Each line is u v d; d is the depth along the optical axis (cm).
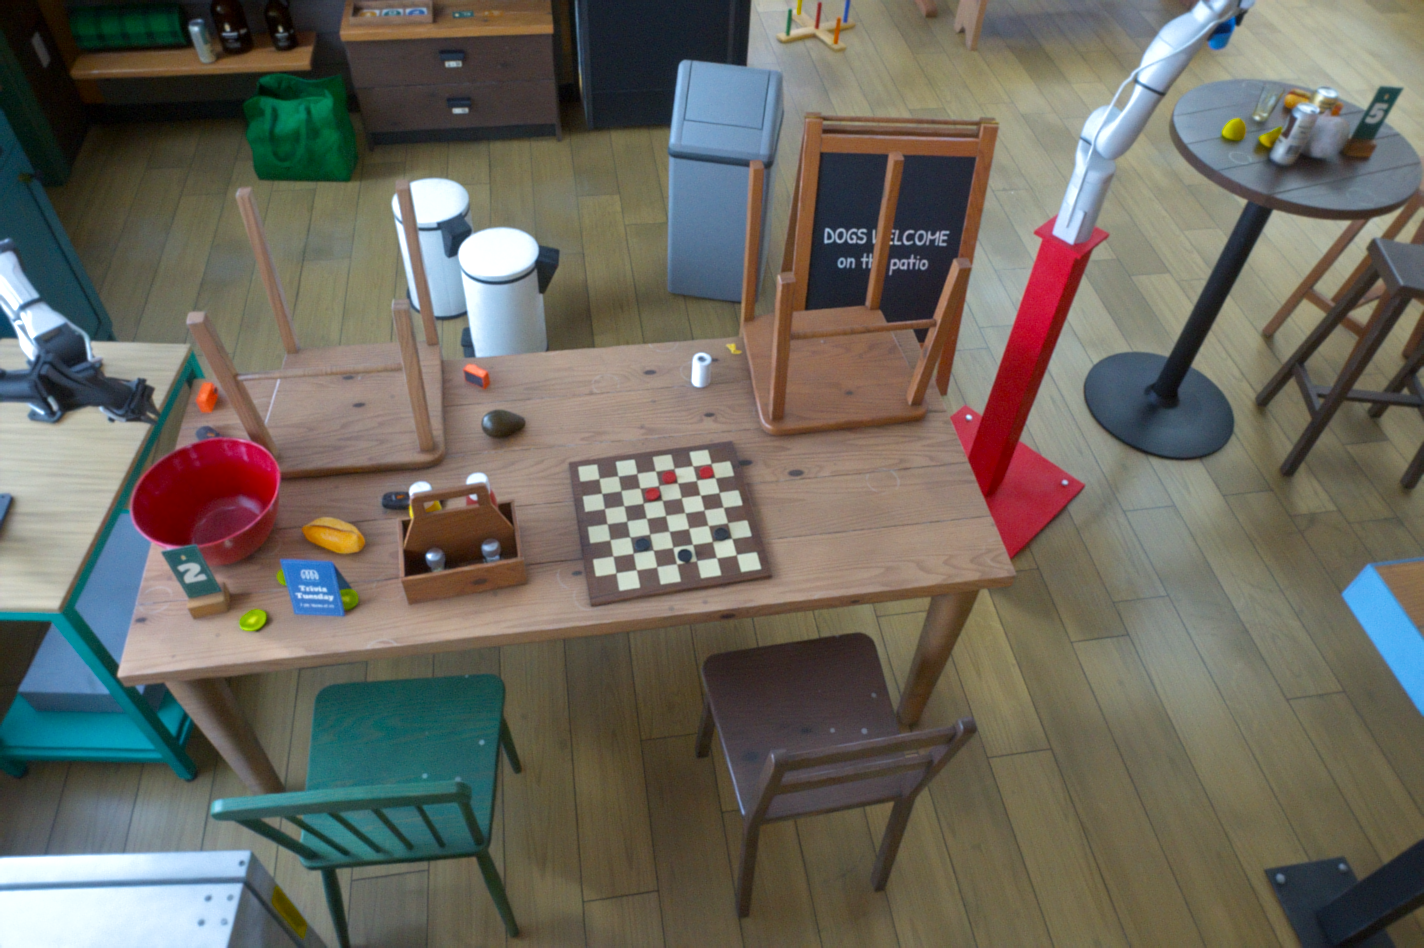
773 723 222.1
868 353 255.3
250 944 159.3
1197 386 363.1
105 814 247.1
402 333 199.8
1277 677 287.1
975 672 284.2
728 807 255.4
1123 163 463.0
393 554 211.9
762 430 240.0
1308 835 256.8
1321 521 326.2
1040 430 348.0
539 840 247.8
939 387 354.5
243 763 230.5
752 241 245.3
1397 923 243.3
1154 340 381.9
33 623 281.3
